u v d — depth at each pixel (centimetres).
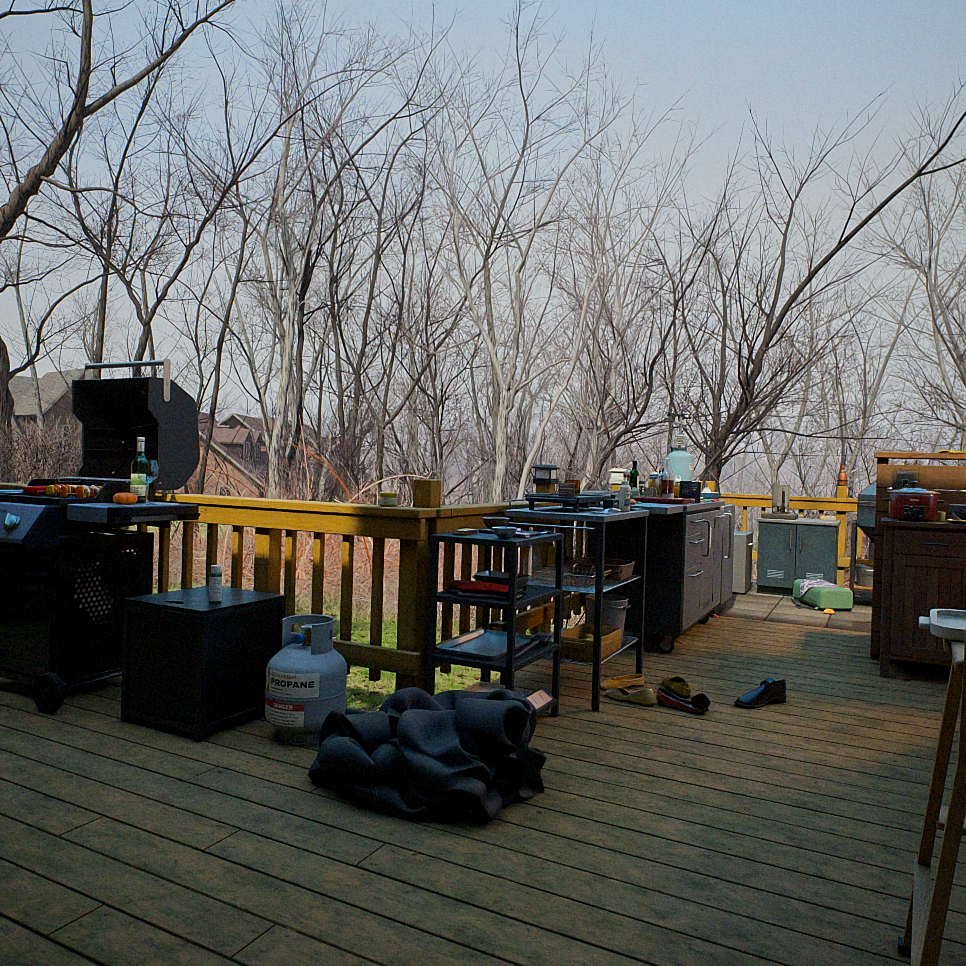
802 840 223.4
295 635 291.0
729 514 571.8
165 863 199.8
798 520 681.7
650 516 451.8
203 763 266.5
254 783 251.1
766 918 183.4
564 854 211.1
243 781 252.4
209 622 289.2
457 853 209.6
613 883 196.7
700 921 181.1
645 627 452.8
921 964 128.8
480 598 297.5
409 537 305.7
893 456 447.9
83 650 334.7
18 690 342.3
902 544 408.5
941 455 436.7
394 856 206.8
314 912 180.0
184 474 376.6
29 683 329.0
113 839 211.5
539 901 187.4
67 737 287.1
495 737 233.6
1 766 258.3
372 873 197.9
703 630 524.5
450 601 299.2
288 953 164.5
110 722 304.7
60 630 324.6
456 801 224.1
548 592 317.6
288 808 233.6
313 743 287.8
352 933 172.4
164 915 176.9
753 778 268.4
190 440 379.2
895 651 409.7
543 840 218.7
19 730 293.3
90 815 225.0
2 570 339.4
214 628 291.5
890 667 436.4
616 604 385.6
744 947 171.6
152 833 216.0
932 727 331.0
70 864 197.7
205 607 292.4
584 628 384.6
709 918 182.5
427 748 234.5
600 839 220.2
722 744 301.7
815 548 674.4
